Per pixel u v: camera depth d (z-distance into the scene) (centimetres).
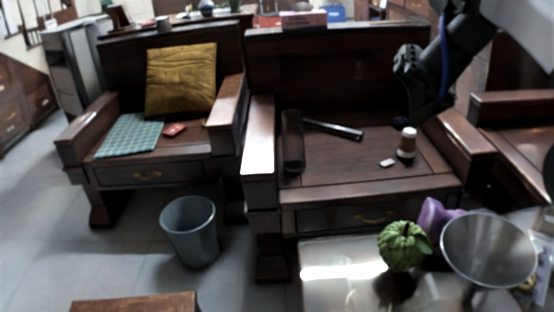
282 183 110.5
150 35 165.6
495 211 139.3
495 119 130.0
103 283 123.0
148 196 173.8
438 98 45.1
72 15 327.3
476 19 37.2
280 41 136.6
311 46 137.8
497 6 30.6
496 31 37.5
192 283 122.9
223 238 143.7
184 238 118.1
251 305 112.9
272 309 110.9
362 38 136.3
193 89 156.8
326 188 106.2
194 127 152.7
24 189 186.8
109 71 174.6
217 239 133.4
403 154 114.5
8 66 235.2
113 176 138.1
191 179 139.3
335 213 105.3
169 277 125.8
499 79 162.7
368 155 120.6
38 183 192.1
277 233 115.4
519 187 104.6
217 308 112.4
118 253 137.9
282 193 105.9
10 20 325.1
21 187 189.1
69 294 117.3
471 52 39.9
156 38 166.6
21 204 172.7
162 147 139.3
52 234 149.4
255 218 104.2
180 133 148.2
